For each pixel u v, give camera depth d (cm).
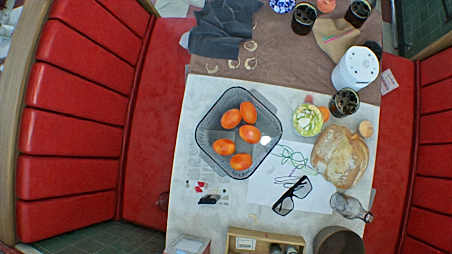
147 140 108.0
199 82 78.9
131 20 93.0
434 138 92.3
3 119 47.4
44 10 49.6
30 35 48.2
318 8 76.9
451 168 79.2
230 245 76.3
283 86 78.6
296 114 68.1
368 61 63.4
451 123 81.6
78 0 59.3
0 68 76.9
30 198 53.3
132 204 107.1
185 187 77.7
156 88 108.8
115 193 103.3
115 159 102.5
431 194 89.5
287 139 78.1
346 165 67.8
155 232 106.2
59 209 66.7
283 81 78.6
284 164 77.8
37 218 55.9
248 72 78.8
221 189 77.7
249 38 78.4
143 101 108.7
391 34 156.4
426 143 98.9
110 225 97.6
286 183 77.6
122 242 84.6
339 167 68.4
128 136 110.2
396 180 106.6
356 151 68.0
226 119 73.3
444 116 86.4
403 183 106.5
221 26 77.1
